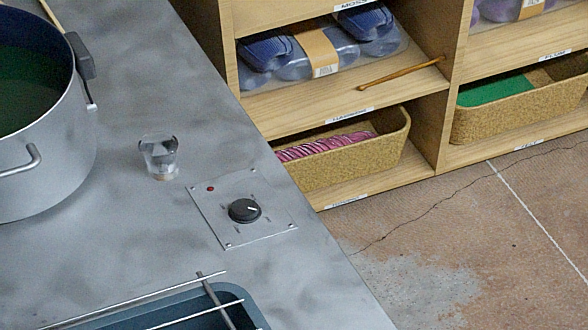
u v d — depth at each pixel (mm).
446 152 2489
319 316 1448
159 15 1755
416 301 2453
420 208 2593
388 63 2288
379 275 2492
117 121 1634
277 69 2153
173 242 1514
